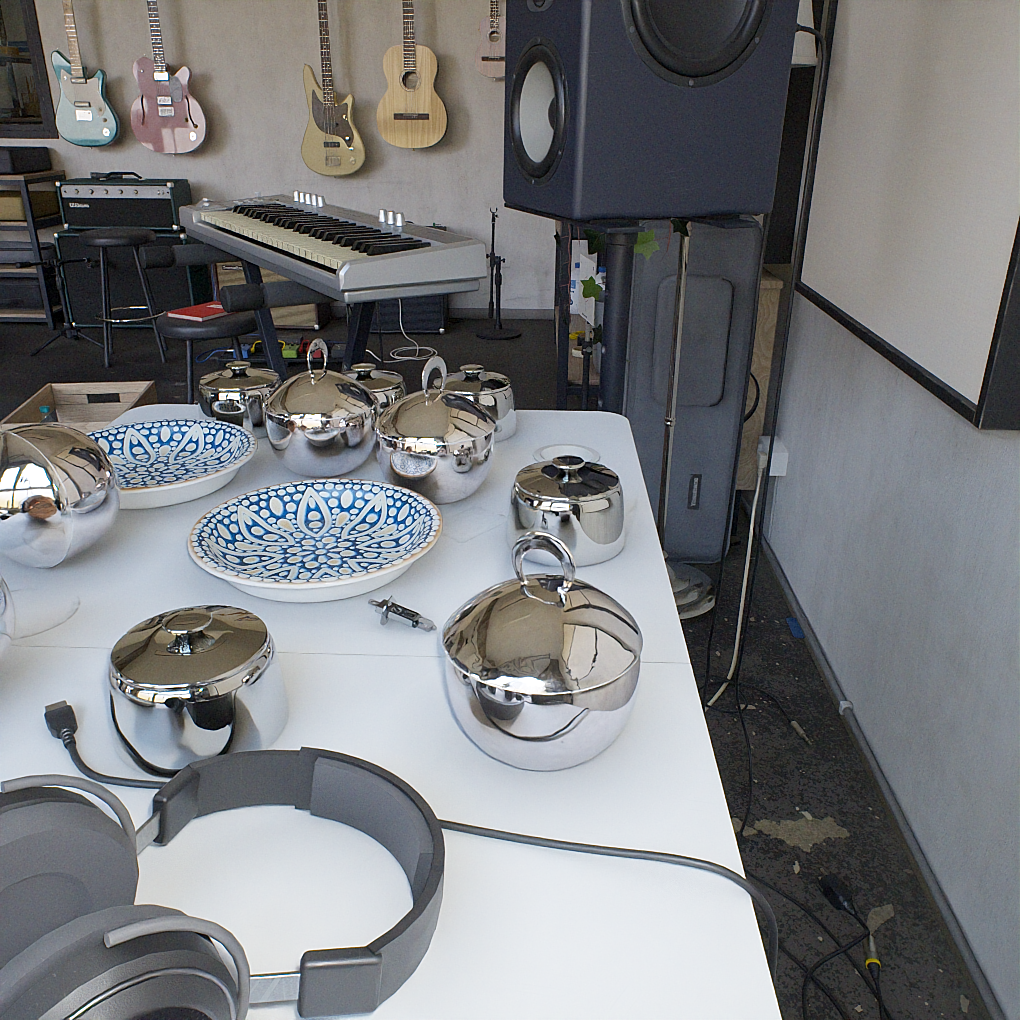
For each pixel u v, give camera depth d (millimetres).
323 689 577
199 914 417
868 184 1600
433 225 4930
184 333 2813
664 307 2182
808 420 2175
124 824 396
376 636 635
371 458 951
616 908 421
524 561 739
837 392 1966
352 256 1230
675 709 560
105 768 508
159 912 317
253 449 888
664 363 2233
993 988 1254
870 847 1547
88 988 281
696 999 379
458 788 495
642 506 841
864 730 1765
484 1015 372
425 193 5039
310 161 4839
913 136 1409
